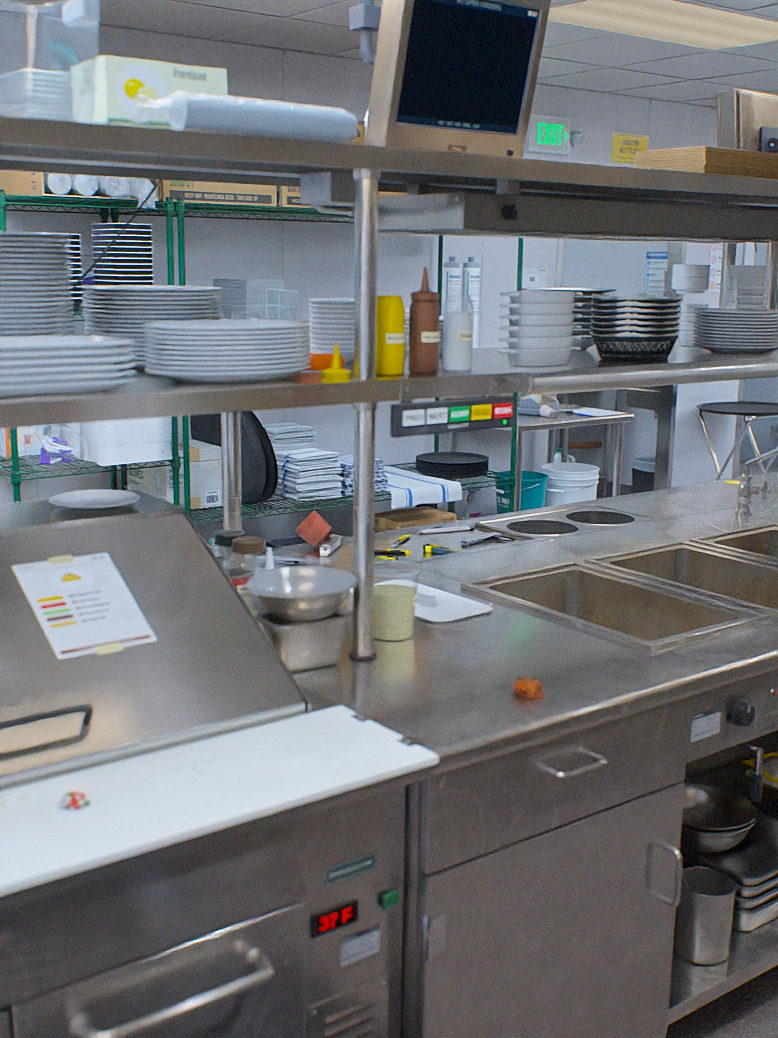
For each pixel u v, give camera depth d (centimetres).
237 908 170.8
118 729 183.0
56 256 206.8
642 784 222.2
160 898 162.7
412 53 237.3
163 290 221.6
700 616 270.7
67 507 220.7
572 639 245.3
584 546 326.3
